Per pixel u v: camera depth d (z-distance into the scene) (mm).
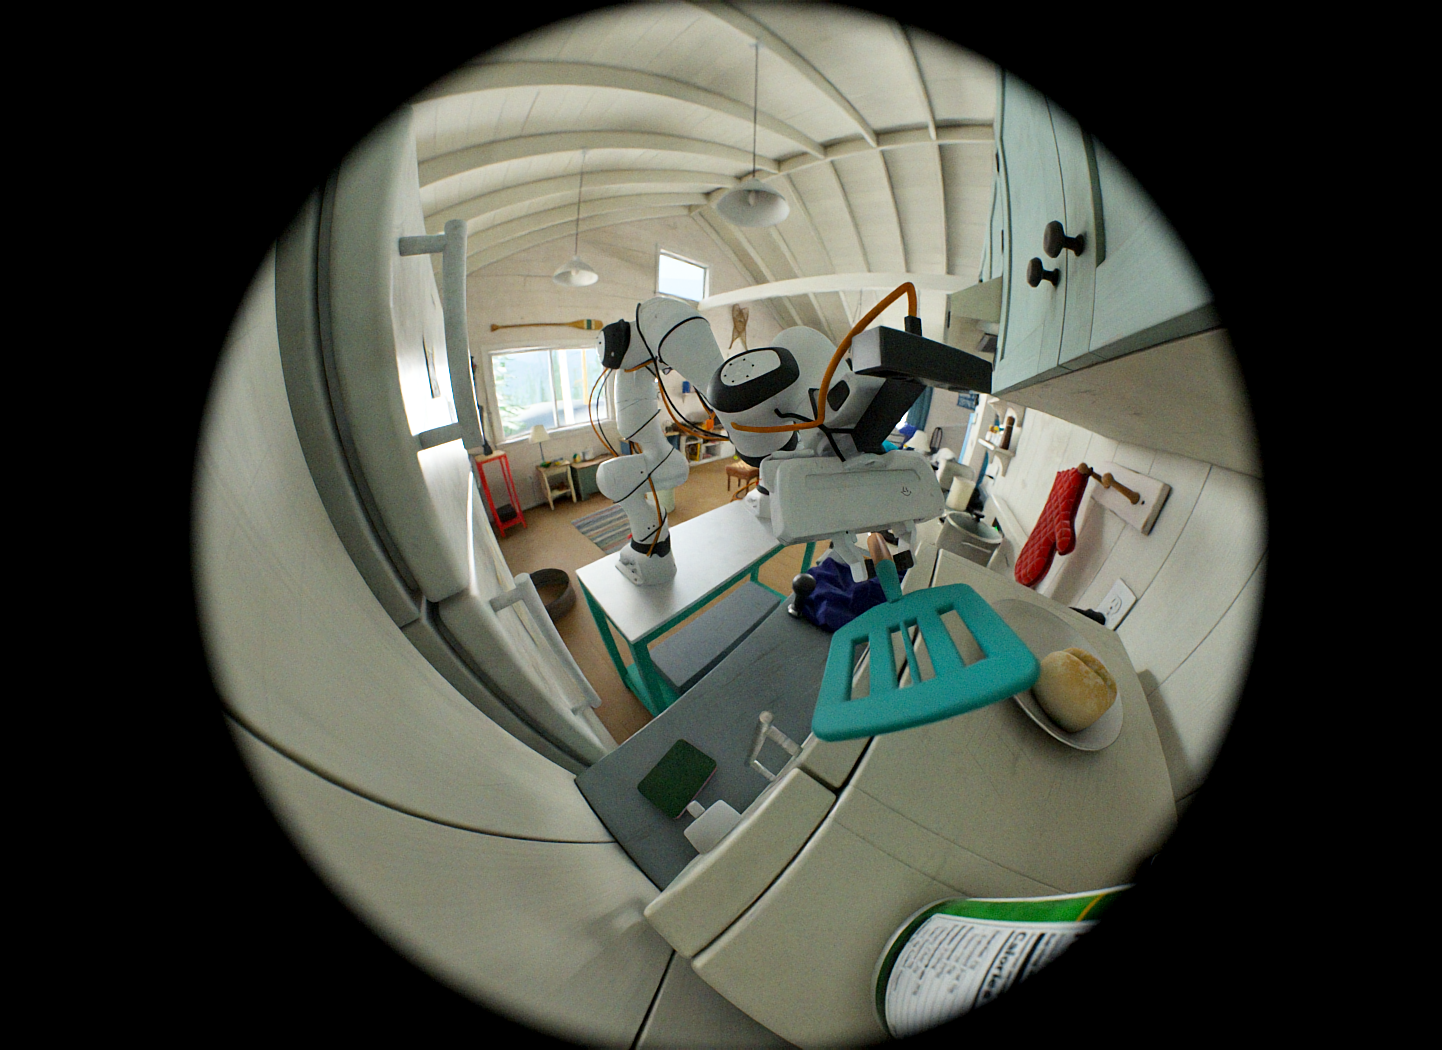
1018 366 227
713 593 820
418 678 94
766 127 797
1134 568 149
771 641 500
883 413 186
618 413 598
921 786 90
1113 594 181
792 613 552
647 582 799
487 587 272
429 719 83
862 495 229
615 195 1609
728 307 4183
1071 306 79
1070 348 94
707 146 1070
